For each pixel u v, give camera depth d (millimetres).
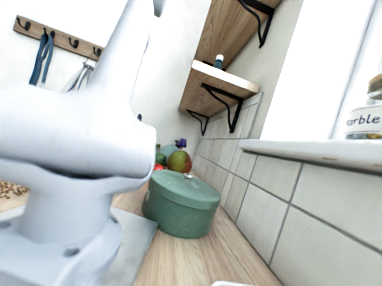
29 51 777
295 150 193
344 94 343
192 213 208
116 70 144
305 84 329
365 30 339
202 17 875
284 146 212
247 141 315
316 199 170
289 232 189
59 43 775
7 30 759
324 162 181
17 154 89
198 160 778
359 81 321
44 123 91
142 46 189
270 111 323
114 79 139
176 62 872
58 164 101
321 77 333
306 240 168
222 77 376
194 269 163
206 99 558
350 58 339
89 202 111
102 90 128
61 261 91
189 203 204
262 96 366
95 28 808
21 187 207
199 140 904
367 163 124
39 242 100
